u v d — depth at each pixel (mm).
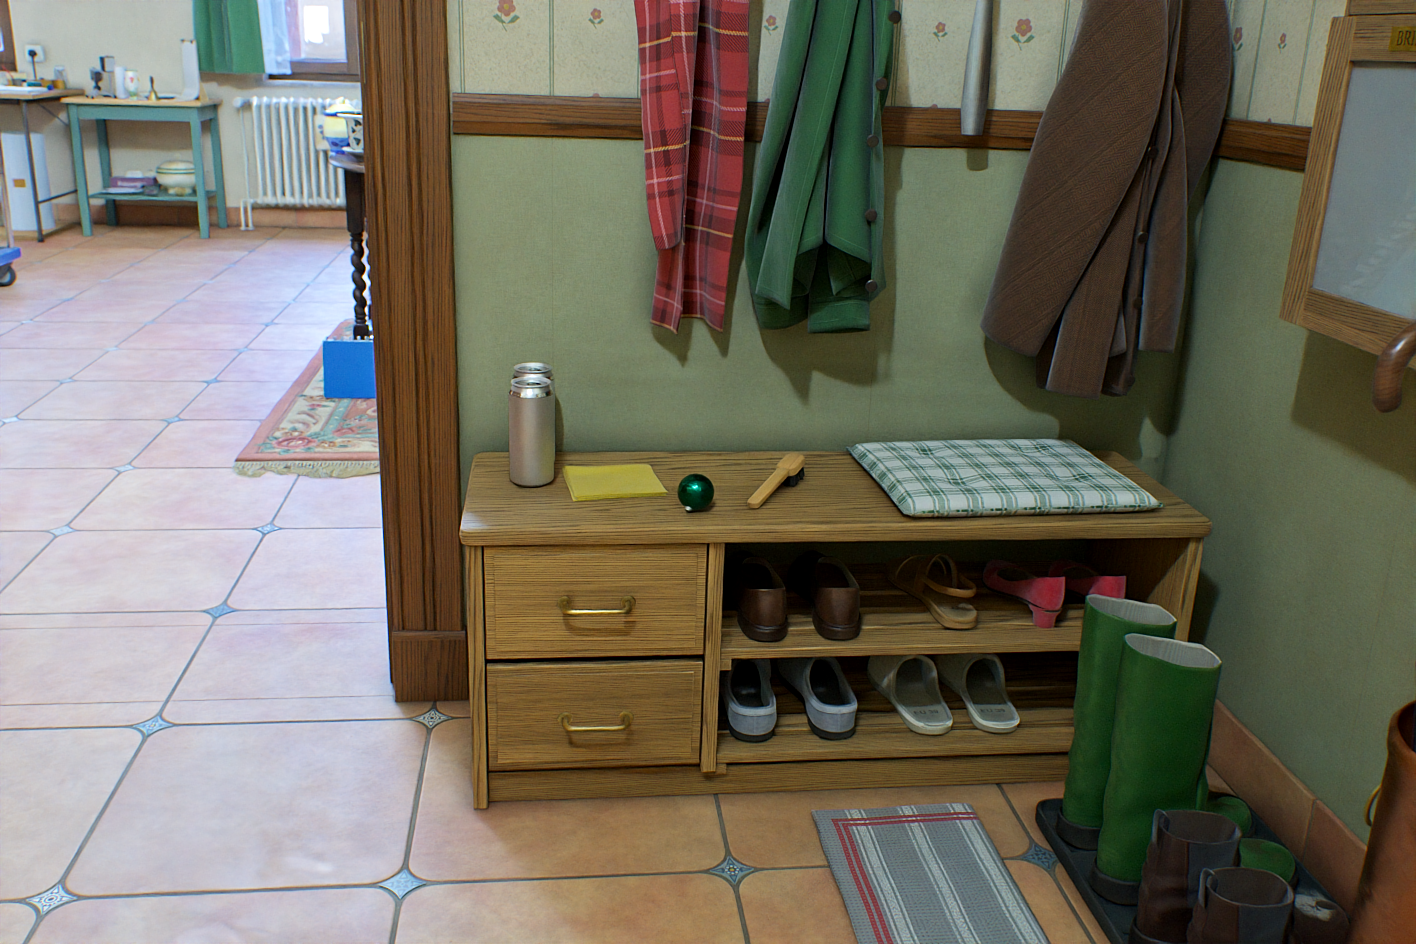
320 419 3735
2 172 5376
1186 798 1682
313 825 1844
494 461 2030
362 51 1921
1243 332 1987
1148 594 2028
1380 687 1661
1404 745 1173
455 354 2023
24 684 2207
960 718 2055
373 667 2311
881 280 1951
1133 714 1639
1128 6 1822
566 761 1889
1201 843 1549
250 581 2654
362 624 2478
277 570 2713
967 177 2046
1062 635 1956
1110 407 2202
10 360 4321
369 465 3397
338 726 2110
